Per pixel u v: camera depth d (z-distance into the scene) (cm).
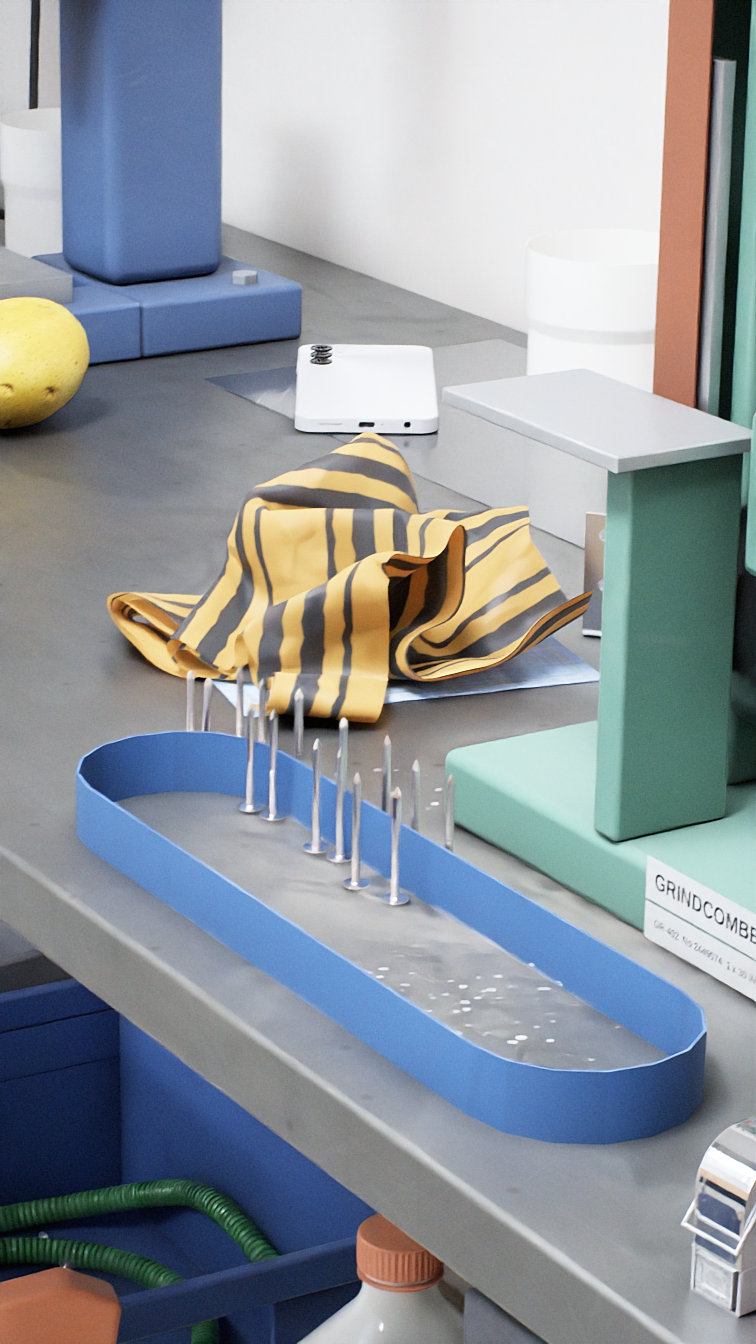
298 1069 113.5
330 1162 112.5
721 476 121.9
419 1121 109.7
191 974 120.2
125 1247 231.2
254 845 131.6
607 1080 107.7
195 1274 227.9
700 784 125.6
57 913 127.5
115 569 164.4
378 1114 110.1
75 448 184.6
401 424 188.0
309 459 183.3
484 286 216.7
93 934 125.1
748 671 124.4
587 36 203.1
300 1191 213.8
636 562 121.0
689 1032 113.1
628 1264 101.1
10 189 220.6
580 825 126.3
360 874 129.0
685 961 121.9
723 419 131.2
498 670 151.0
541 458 184.1
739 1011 118.0
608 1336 99.8
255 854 130.7
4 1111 231.6
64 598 160.0
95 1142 236.0
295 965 118.4
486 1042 115.3
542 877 129.0
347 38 225.7
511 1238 103.6
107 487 177.6
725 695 125.0
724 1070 113.6
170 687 148.5
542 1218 103.7
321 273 226.2
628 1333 98.9
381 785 137.8
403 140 222.0
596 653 153.8
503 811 130.3
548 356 186.4
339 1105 111.4
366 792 137.1
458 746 142.2
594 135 204.1
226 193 242.7
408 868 127.2
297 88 232.1
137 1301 191.4
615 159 202.7
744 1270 97.8
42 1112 233.1
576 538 170.3
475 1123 109.6
